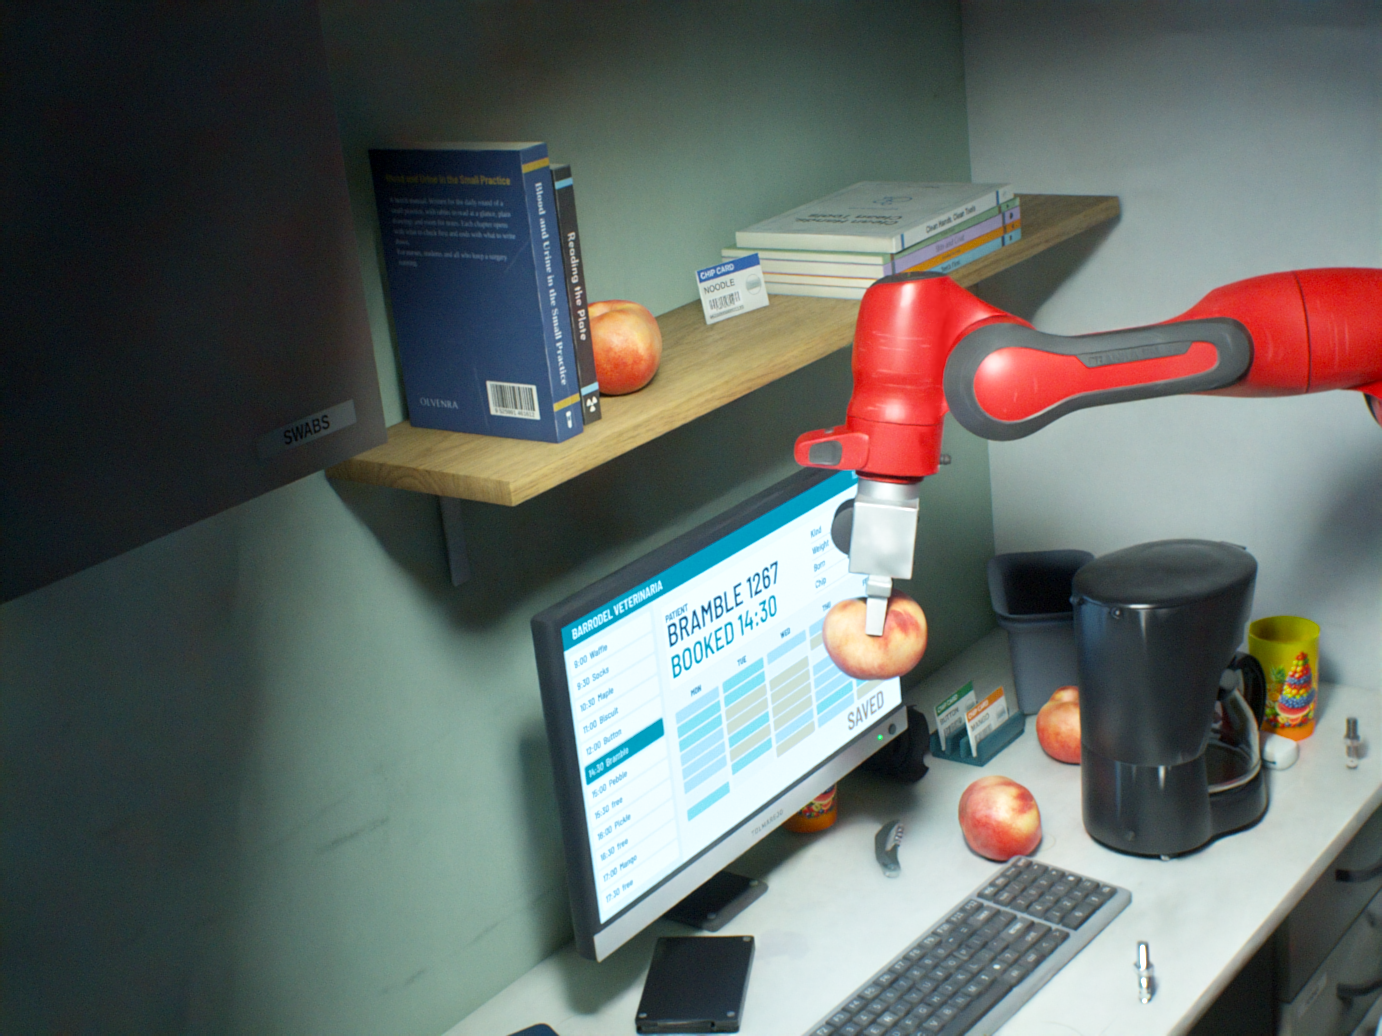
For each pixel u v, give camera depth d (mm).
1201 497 2535
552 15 1944
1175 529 2571
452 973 1987
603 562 2097
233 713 1731
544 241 1679
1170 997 1902
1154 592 2058
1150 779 2097
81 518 1189
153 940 1691
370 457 1746
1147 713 2074
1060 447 2635
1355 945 2312
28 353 1149
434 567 1903
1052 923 2017
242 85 1246
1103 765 2127
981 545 2716
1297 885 2070
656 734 1905
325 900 1841
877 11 2378
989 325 1748
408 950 1934
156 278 1212
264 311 1279
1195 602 2040
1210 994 1919
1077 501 2645
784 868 2208
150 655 1656
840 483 2103
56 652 1584
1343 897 2261
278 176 1276
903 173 2462
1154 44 2385
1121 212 2478
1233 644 2091
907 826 2266
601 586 1836
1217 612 2057
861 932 2068
